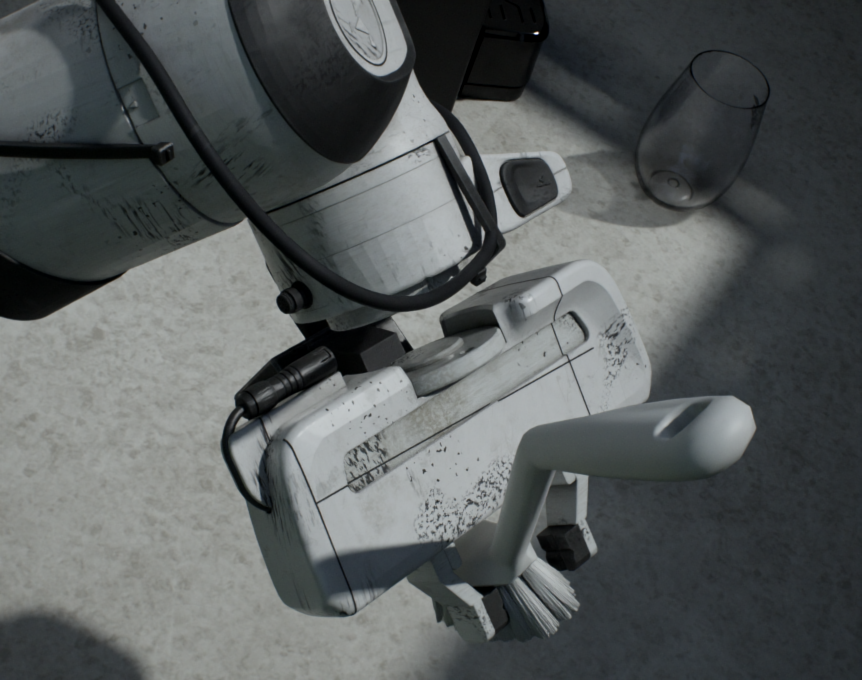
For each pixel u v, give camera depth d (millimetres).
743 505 1012
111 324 971
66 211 478
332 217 552
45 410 918
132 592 857
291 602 559
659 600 947
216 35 448
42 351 944
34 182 474
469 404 596
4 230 483
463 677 877
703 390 1069
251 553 893
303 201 553
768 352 1109
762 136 1268
